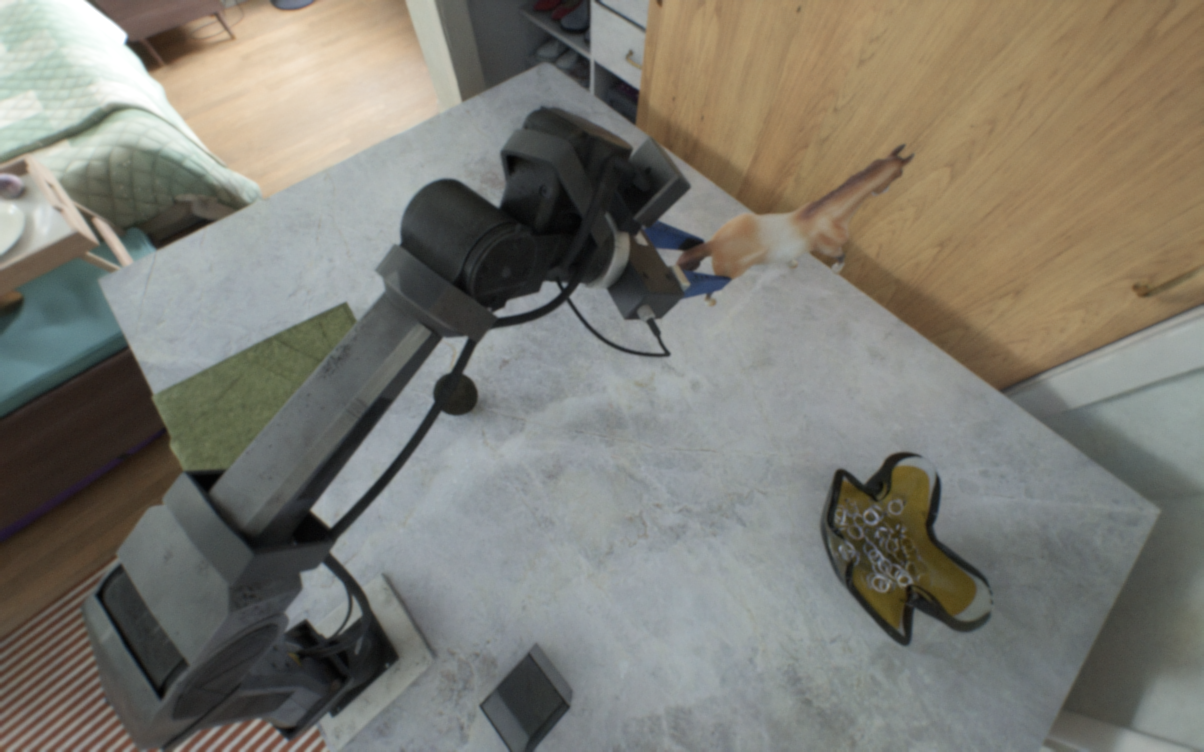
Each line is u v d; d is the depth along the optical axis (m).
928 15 0.633
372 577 0.615
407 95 2.207
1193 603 0.630
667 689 0.565
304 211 0.910
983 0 0.584
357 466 0.682
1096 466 0.707
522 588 0.613
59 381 1.029
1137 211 0.601
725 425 0.724
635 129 1.045
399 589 0.609
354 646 0.508
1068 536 0.658
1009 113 0.635
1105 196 0.615
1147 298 0.650
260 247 0.867
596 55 1.629
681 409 0.735
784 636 0.594
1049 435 0.728
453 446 0.699
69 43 1.316
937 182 0.758
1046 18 0.554
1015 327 0.812
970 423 0.735
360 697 0.544
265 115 2.119
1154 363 0.666
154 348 0.765
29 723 1.089
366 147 2.035
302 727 0.412
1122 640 0.667
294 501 0.228
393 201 0.928
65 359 1.023
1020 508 0.675
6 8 1.399
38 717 1.095
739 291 0.844
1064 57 0.563
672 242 0.437
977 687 0.573
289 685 0.371
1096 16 0.524
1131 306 0.669
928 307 0.914
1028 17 0.564
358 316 0.802
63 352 1.030
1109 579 0.633
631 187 0.300
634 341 0.791
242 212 0.906
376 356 0.228
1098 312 0.704
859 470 0.696
